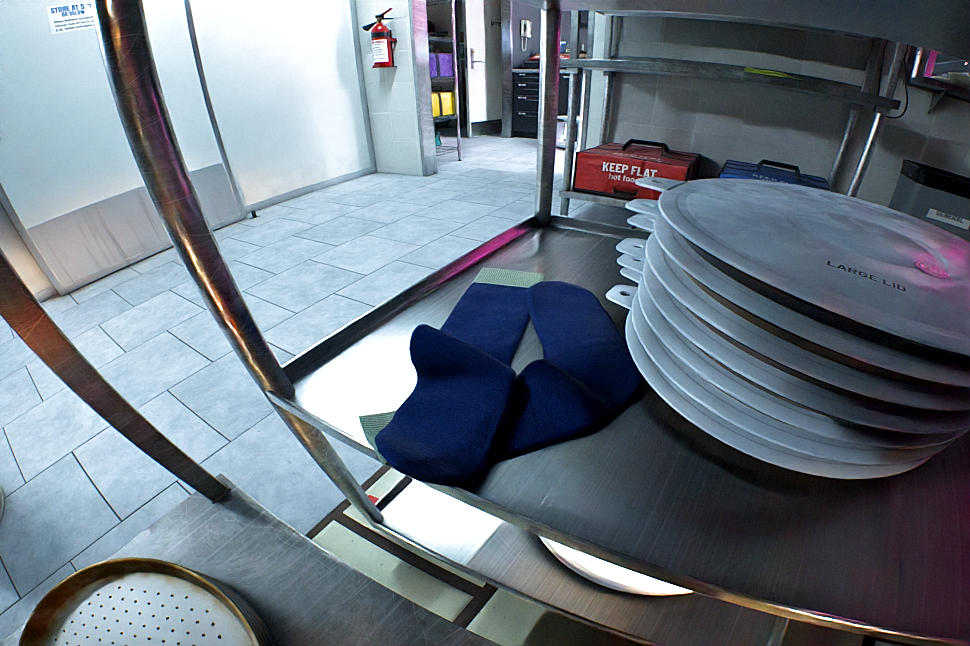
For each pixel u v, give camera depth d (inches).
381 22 79.49
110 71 5.20
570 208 84.28
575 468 10.31
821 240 9.17
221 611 11.06
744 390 9.17
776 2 9.23
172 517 15.55
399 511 22.52
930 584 5.70
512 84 152.08
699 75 47.26
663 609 16.47
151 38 49.26
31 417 33.40
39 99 40.32
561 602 17.37
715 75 45.71
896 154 51.69
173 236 7.95
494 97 165.40
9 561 18.87
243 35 64.94
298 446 33.18
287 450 32.74
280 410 12.70
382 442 9.81
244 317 10.13
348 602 12.91
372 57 90.61
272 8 65.75
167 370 41.44
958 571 5.70
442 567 24.11
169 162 6.90
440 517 22.20
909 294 6.74
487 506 8.73
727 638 14.43
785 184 14.16
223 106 70.82
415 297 17.65
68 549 21.48
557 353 14.13
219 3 56.57
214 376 40.79
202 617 10.69
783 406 8.61
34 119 41.35
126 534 23.86
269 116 80.73
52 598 9.43
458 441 10.72
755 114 61.38
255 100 75.89
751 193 12.56
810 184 55.52
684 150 72.97
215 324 49.41
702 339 9.64
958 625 4.45
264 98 77.34
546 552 20.06
